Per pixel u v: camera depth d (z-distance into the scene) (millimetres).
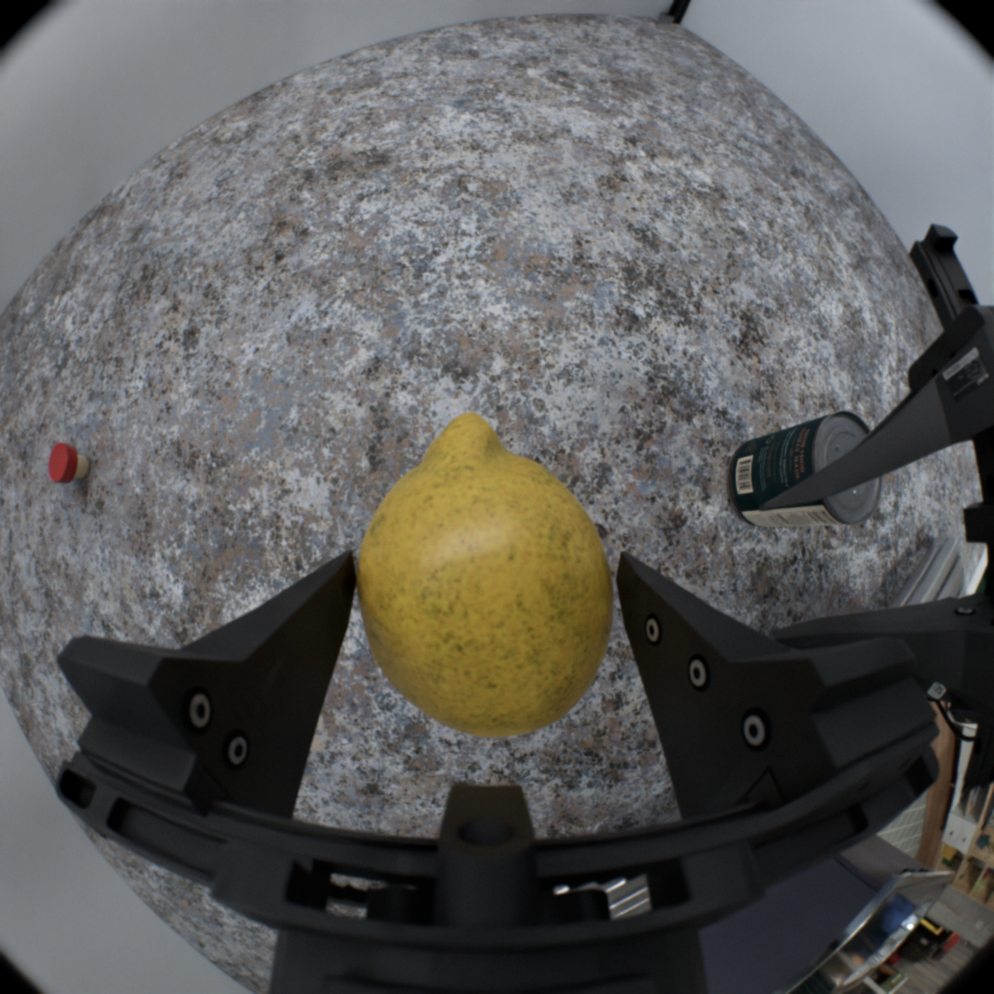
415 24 289
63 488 257
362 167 289
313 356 279
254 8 158
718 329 303
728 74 340
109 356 266
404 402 282
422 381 284
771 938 506
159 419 268
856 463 80
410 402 283
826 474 85
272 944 244
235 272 278
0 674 232
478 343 288
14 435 251
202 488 269
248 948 240
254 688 72
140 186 273
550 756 277
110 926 150
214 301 275
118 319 267
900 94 152
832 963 323
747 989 404
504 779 274
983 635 51
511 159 299
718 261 307
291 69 281
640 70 323
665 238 304
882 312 326
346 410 279
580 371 292
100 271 266
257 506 272
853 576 303
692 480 294
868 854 604
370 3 227
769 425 302
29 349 255
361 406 280
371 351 282
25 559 248
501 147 299
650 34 335
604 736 281
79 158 187
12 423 251
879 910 336
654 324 298
